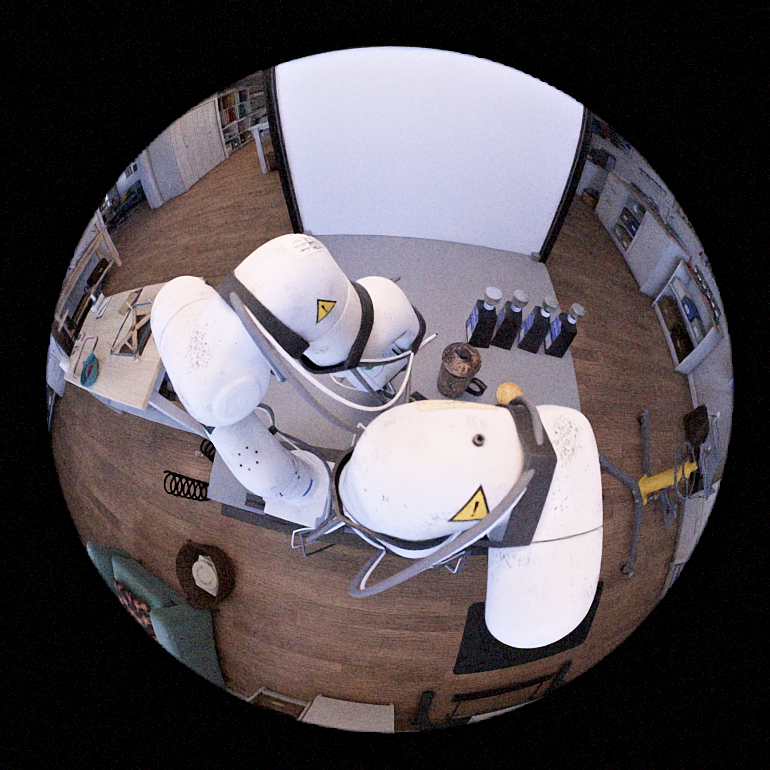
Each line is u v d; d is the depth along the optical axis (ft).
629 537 3.737
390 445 0.441
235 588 3.601
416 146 2.065
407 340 1.176
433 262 2.979
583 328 5.812
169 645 1.402
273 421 1.302
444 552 0.402
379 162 2.282
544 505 0.409
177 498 4.221
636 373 5.315
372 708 2.250
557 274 6.576
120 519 3.795
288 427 2.213
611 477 4.340
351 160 2.267
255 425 1.182
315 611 3.544
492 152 1.970
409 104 1.595
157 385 2.863
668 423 4.721
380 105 1.626
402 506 0.415
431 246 3.105
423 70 1.139
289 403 2.298
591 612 3.120
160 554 3.654
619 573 3.415
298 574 3.820
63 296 4.000
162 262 7.331
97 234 5.140
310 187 2.585
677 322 5.230
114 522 3.716
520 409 0.488
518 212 2.578
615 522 3.939
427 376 2.393
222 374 0.554
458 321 2.632
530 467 0.399
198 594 3.168
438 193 2.569
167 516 4.040
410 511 0.414
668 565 3.024
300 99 1.478
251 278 0.545
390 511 0.423
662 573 2.982
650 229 5.047
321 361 0.921
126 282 7.203
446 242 3.145
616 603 3.061
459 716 1.957
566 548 0.383
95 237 5.165
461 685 2.743
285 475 1.153
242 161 11.494
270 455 1.112
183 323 0.574
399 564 3.932
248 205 8.345
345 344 0.851
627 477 4.001
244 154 12.345
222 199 8.974
